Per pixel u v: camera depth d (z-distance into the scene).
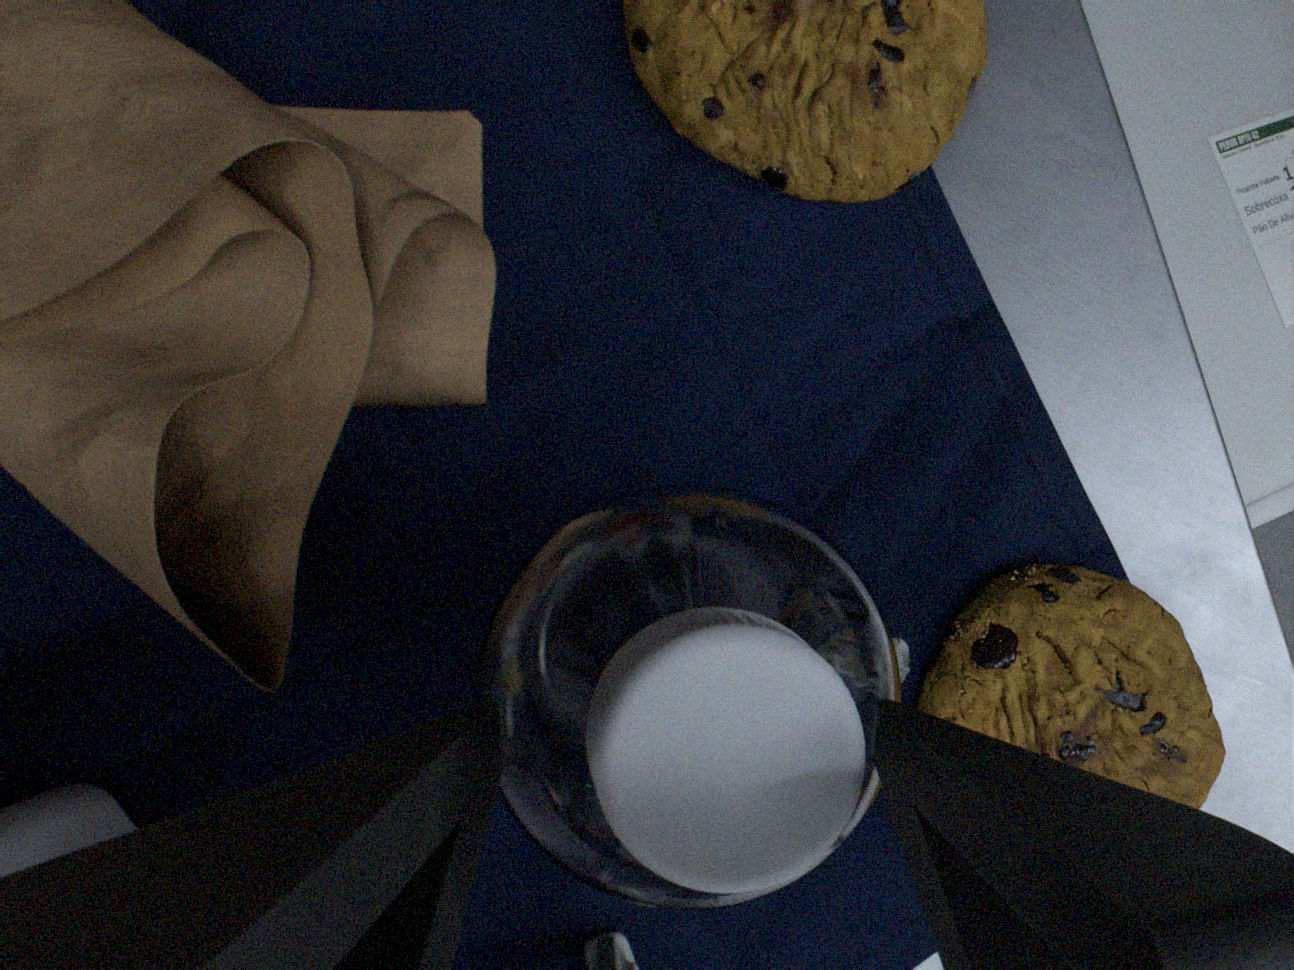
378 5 0.181
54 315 0.138
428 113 0.186
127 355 0.141
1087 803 0.103
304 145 0.146
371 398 0.179
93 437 0.133
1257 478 0.754
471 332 0.180
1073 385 0.271
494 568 0.201
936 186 0.248
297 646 0.181
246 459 0.154
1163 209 0.706
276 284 0.156
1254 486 0.754
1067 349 0.270
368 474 0.187
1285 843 0.313
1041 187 0.264
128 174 0.132
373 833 0.078
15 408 0.132
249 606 0.158
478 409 0.198
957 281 0.253
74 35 0.131
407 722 0.192
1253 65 0.739
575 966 0.211
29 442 0.133
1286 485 0.775
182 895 0.060
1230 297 0.737
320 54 0.177
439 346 0.178
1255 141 0.742
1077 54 0.267
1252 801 0.306
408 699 0.192
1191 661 0.275
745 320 0.226
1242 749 0.303
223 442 0.153
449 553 0.196
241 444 0.154
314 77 0.176
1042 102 0.263
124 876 0.061
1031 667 0.248
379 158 0.181
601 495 0.212
